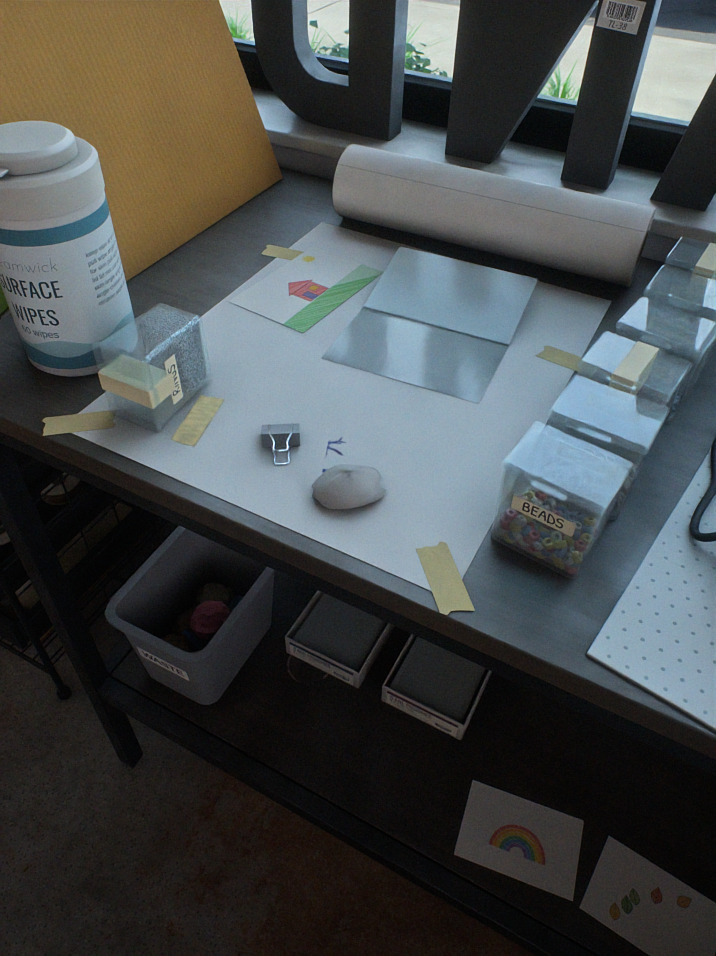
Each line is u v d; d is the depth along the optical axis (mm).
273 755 1004
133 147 790
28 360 690
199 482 579
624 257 759
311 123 1024
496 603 502
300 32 964
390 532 545
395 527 549
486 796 969
